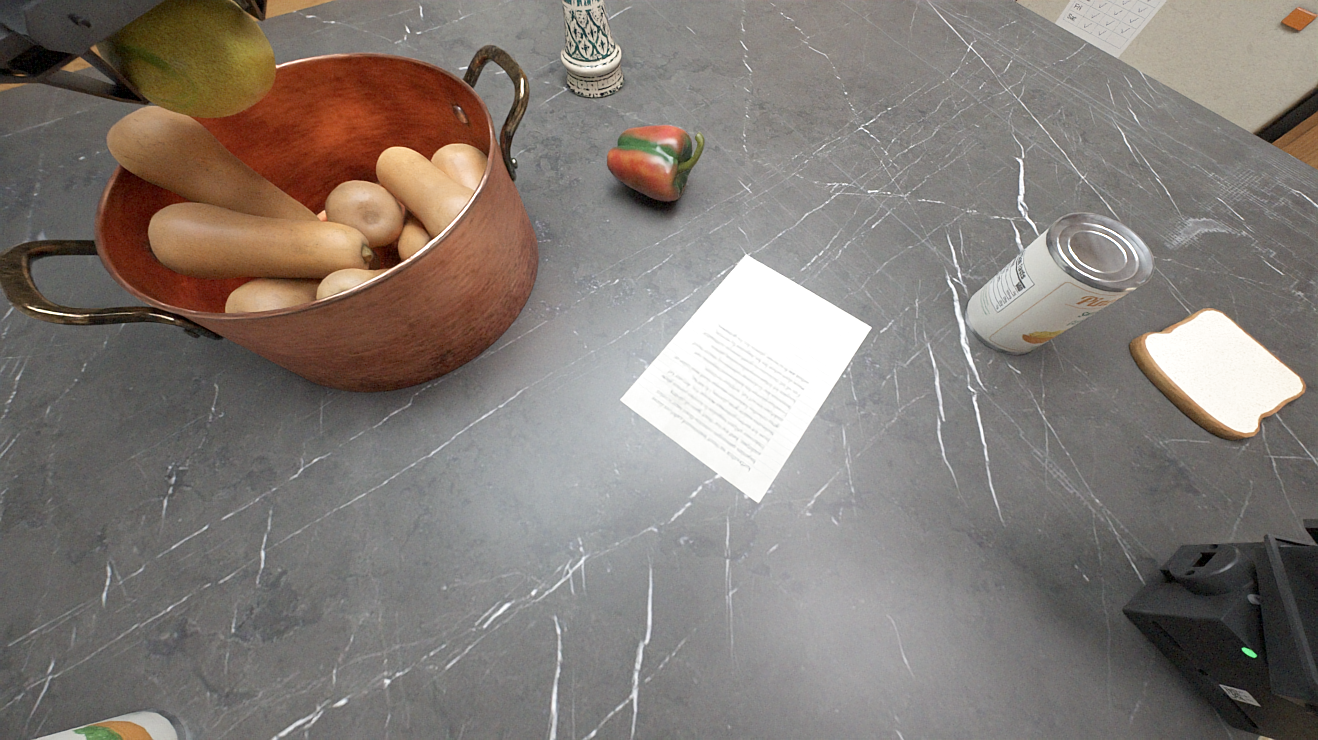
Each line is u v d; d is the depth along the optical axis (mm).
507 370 408
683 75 609
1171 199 514
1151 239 486
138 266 315
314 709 296
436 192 362
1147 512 358
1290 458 379
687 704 299
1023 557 342
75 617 318
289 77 393
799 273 461
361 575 332
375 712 296
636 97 586
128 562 334
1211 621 273
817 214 498
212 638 313
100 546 339
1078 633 320
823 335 427
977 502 360
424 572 333
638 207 499
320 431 381
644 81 602
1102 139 559
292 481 362
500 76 603
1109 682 307
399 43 635
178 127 319
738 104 582
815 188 516
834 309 441
